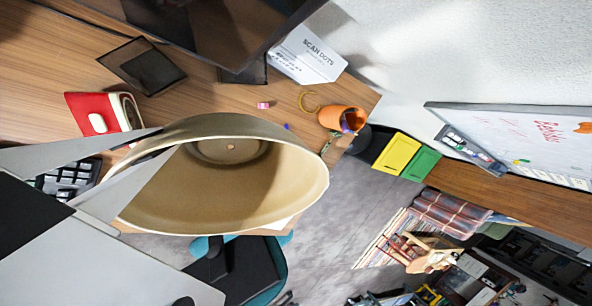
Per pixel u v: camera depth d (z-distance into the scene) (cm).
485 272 374.8
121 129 30.3
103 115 28.7
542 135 48.0
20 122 31.5
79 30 29.6
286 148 22.5
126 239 120.1
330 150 59.4
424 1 24.5
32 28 27.8
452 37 28.8
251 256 67.8
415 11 26.5
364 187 189.6
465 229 192.0
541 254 483.5
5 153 5.2
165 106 38.1
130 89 34.9
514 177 117.7
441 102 53.8
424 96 53.9
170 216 18.5
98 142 7.8
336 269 241.3
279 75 43.8
